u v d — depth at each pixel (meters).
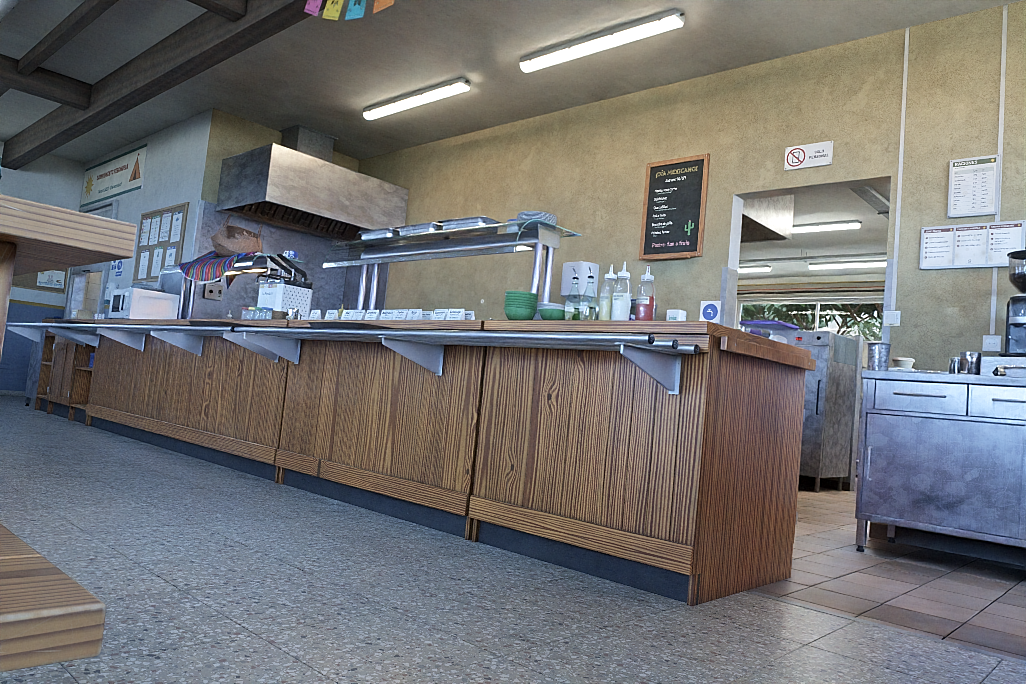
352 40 5.254
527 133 6.404
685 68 5.188
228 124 7.011
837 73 4.615
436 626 1.890
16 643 0.427
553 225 3.386
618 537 2.499
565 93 5.819
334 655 1.621
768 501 2.718
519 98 6.006
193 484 3.734
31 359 7.583
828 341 6.634
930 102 4.224
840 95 4.586
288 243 7.506
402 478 3.303
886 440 3.629
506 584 2.379
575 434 2.688
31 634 0.433
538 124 6.327
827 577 2.966
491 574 2.492
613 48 5.001
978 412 3.359
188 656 1.529
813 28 4.483
